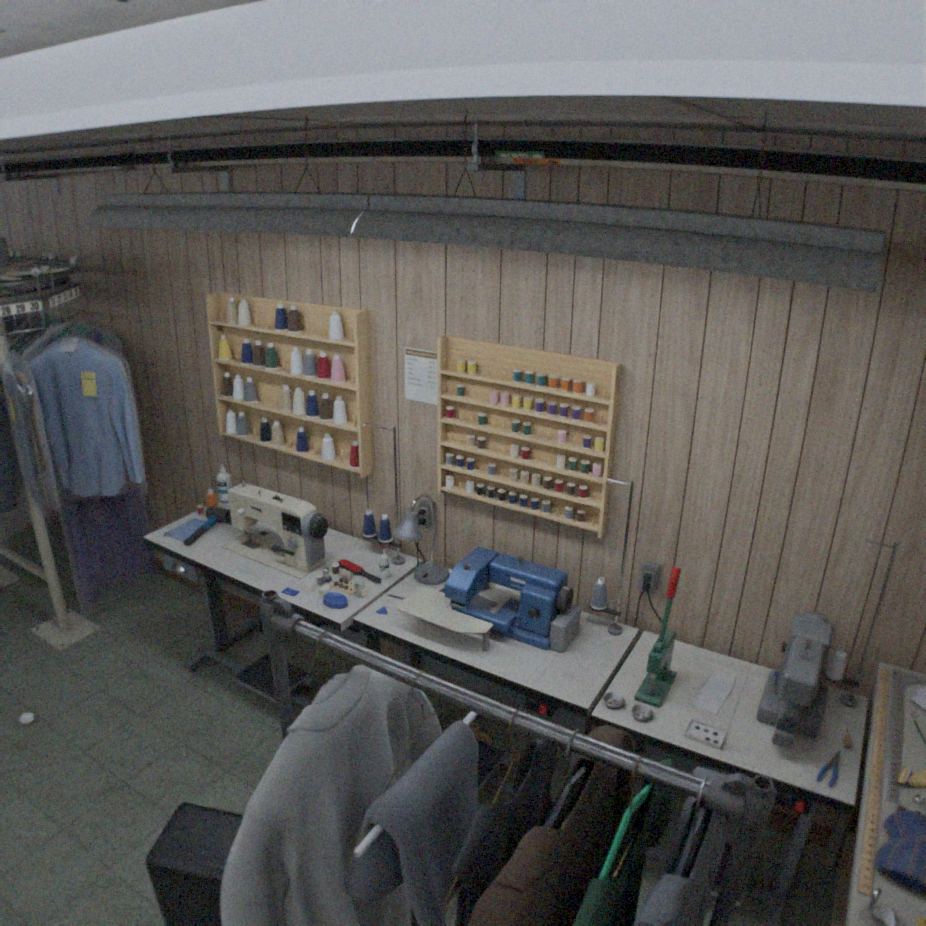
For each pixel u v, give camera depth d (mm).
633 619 2718
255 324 3204
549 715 2374
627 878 1029
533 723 994
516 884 902
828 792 1917
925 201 1805
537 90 268
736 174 1900
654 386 2390
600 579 2615
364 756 1324
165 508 4107
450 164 2506
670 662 2383
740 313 2170
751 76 224
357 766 1329
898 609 2185
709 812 994
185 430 3769
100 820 2637
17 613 3889
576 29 167
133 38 243
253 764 2976
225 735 3127
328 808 1213
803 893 2400
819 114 1283
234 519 3136
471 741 1245
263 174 2951
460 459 2837
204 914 2006
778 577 2369
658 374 2370
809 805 1951
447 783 1176
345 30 197
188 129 2366
